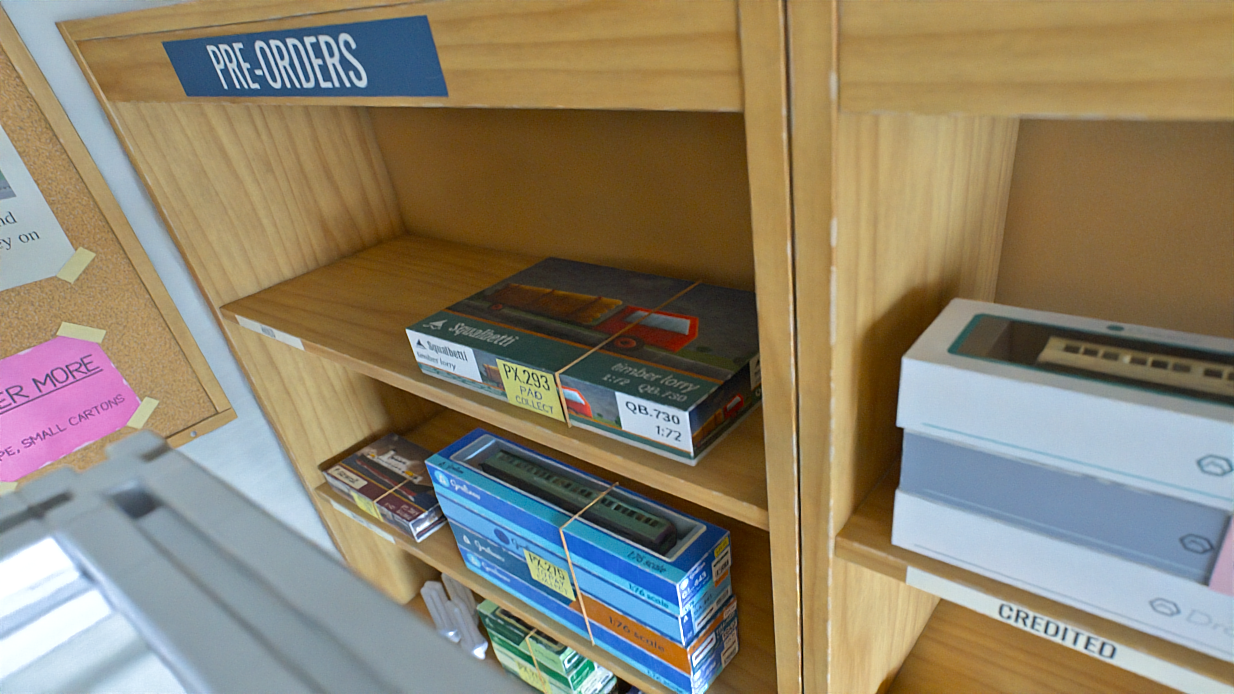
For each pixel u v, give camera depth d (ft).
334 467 3.474
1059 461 1.096
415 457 3.469
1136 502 1.058
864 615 1.783
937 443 1.212
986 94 0.858
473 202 3.139
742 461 1.685
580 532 2.191
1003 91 0.845
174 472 0.760
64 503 0.761
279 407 3.307
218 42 1.862
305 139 3.084
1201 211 1.582
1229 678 1.087
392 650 0.517
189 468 0.759
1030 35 0.801
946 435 1.192
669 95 1.127
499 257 3.108
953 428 1.177
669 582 1.981
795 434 1.341
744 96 1.044
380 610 0.552
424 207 3.384
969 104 0.874
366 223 3.404
